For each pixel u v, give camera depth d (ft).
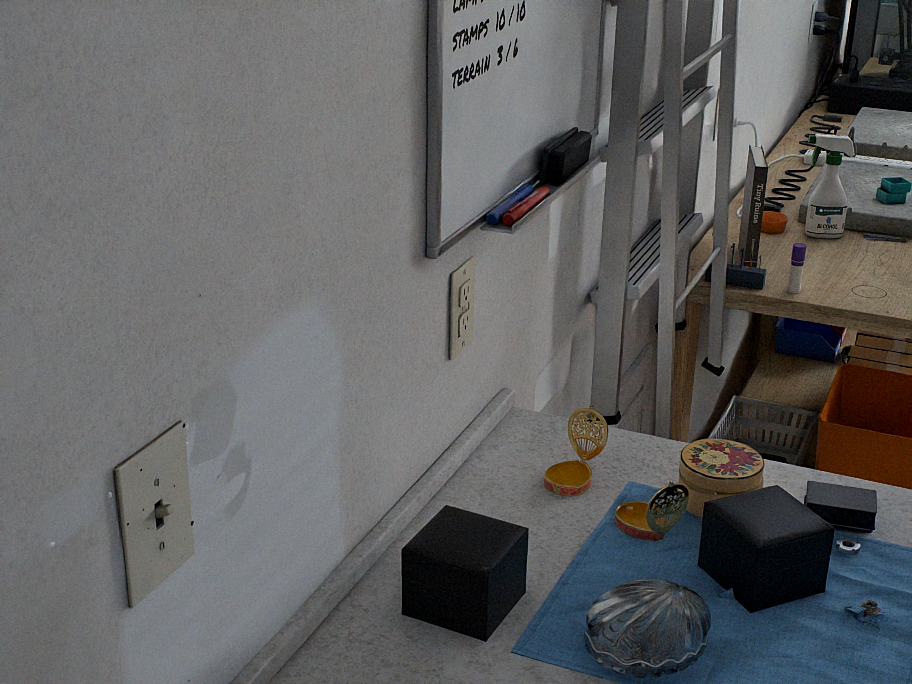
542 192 5.513
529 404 6.425
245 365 3.806
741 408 11.087
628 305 7.905
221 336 3.666
